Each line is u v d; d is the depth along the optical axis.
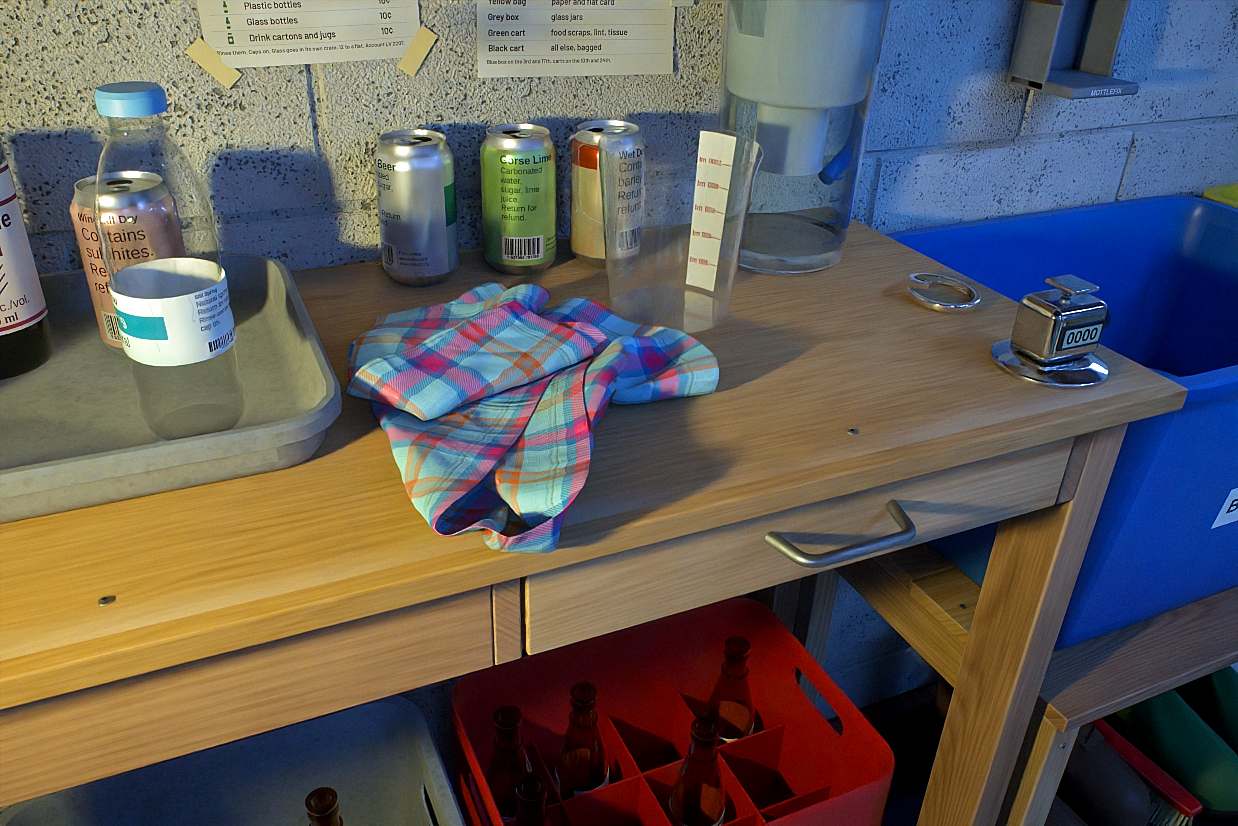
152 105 0.525
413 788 1.031
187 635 0.470
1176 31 1.190
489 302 0.768
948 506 0.718
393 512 0.560
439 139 0.821
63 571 0.506
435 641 0.575
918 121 1.089
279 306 0.761
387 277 0.866
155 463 0.538
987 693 0.920
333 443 0.623
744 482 0.599
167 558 0.518
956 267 1.149
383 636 0.558
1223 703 1.517
